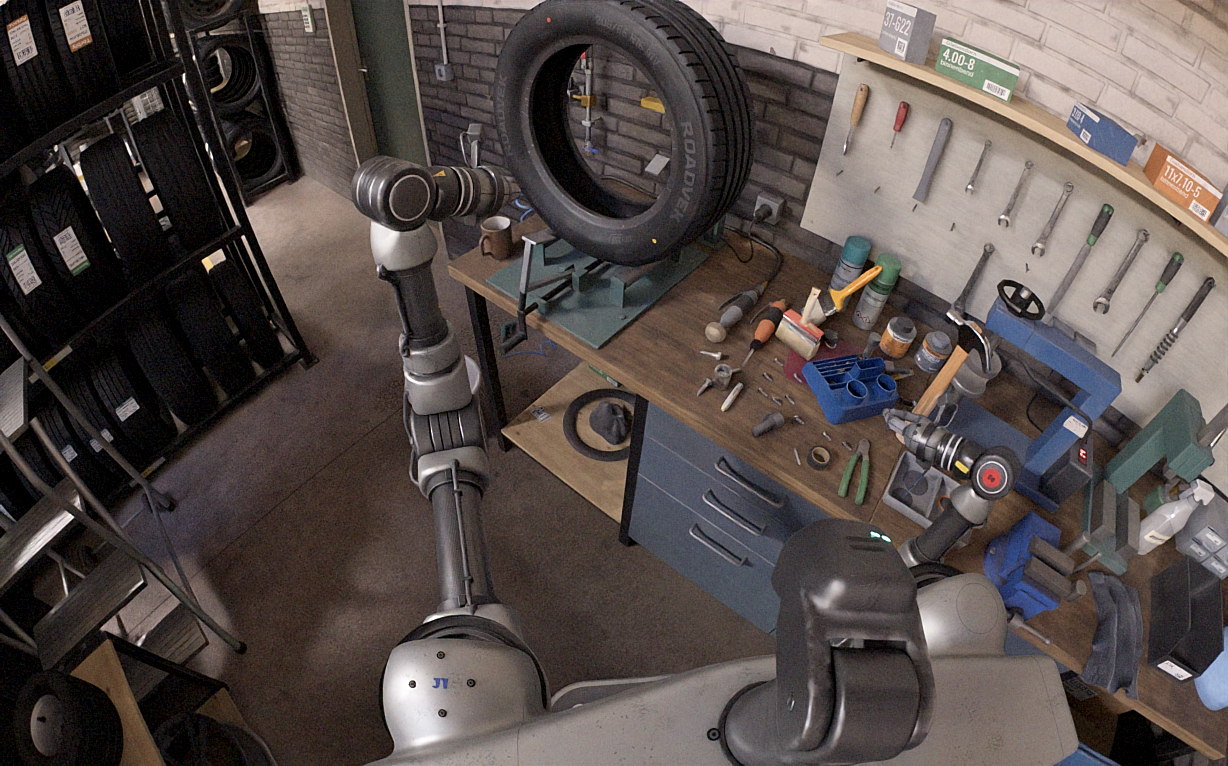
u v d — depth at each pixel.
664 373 1.102
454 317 2.544
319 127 3.092
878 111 1.011
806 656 0.188
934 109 0.916
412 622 1.539
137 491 1.749
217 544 1.644
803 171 1.262
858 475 0.932
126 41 1.286
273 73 3.137
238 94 3.128
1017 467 0.608
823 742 0.166
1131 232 0.717
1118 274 0.765
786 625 0.224
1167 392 0.787
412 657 0.328
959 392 0.948
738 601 1.427
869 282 1.146
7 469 1.357
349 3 2.267
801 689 0.181
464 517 0.580
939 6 0.776
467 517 0.581
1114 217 0.734
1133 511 0.750
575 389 2.038
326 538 1.718
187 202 1.408
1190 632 0.571
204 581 1.533
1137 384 0.848
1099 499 0.796
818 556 0.223
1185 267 0.644
